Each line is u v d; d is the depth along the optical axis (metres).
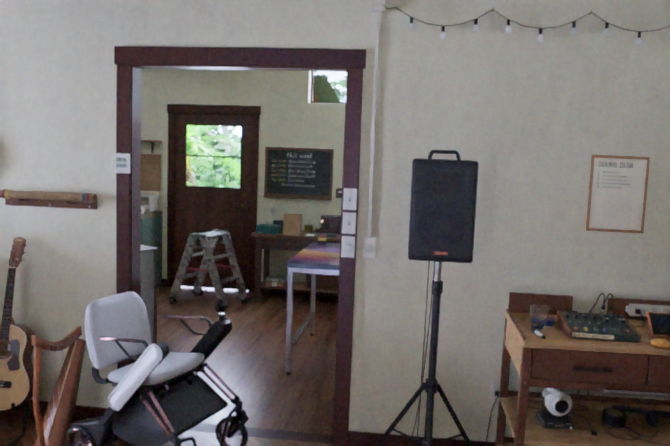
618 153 3.250
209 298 7.006
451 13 3.271
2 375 3.526
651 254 3.286
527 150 3.303
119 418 3.142
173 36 3.455
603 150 3.257
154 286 4.883
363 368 3.538
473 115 3.316
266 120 7.174
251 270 7.374
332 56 3.347
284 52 3.375
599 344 2.773
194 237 6.536
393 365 3.515
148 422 3.057
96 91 3.542
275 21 3.382
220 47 3.412
